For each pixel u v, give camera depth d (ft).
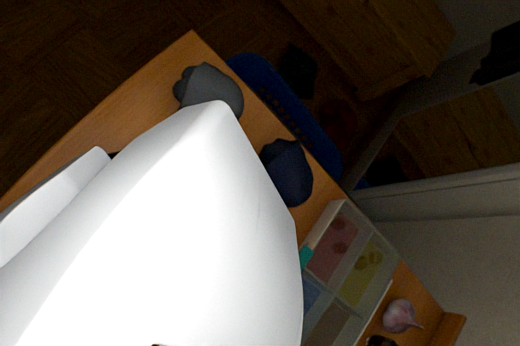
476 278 2.023
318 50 5.412
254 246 0.303
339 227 1.572
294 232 0.430
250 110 1.555
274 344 0.305
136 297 0.190
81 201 0.227
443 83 4.790
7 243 0.295
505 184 2.000
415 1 4.375
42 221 0.337
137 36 4.268
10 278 0.189
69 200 0.367
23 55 3.642
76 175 0.382
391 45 4.371
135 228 0.193
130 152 0.278
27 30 3.682
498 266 1.944
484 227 2.289
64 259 0.174
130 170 0.236
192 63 1.472
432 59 4.305
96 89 3.985
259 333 0.286
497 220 2.229
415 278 1.836
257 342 0.282
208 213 0.252
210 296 0.240
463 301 1.972
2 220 0.297
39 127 3.657
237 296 0.266
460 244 2.368
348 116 5.131
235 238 0.277
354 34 4.645
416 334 1.799
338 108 5.077
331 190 1.672
